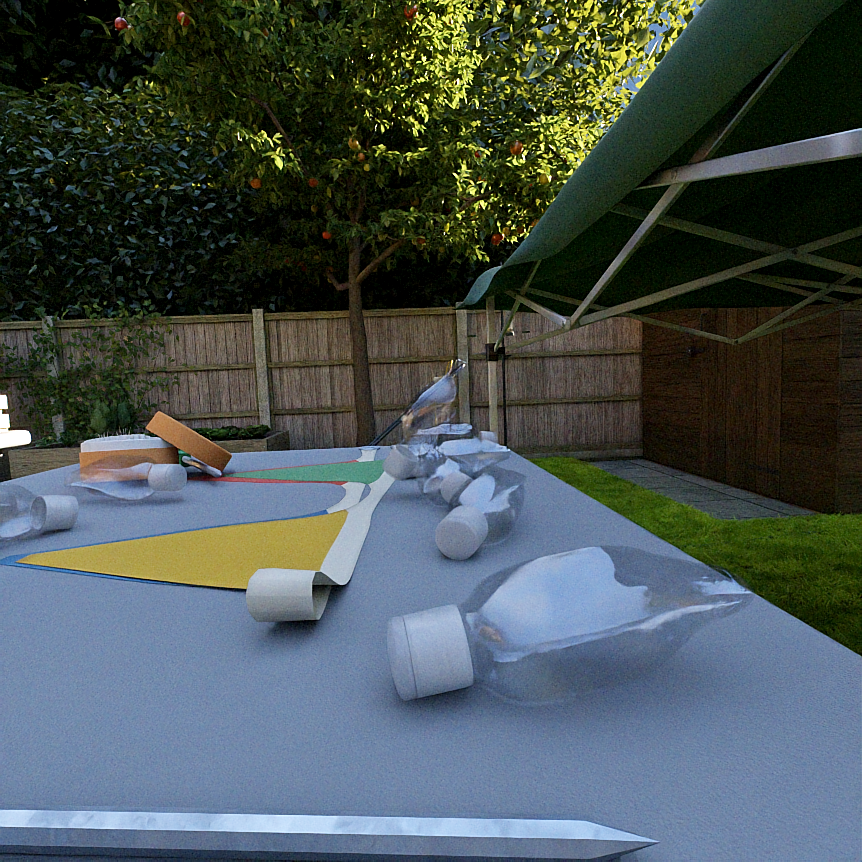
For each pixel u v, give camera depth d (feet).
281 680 0.562
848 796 0.380
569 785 0.401
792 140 3.762
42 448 15.181
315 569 0.889
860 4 2.025
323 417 17.884
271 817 0.350
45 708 0.529
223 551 1.015
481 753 0.440
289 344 17.617
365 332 16.188
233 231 20.148
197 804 0.398
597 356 18.152
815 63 2.395
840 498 9.928
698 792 0.390
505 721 0.480
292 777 0.421
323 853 0.337
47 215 18.284
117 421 15.226
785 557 7.727
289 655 0.614
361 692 0.534
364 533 1.099
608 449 18.350
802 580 6.920
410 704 0.511
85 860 0.353
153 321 17.126
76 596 0.823
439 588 0.796
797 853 0.337
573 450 18.293
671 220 3.887
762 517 10.170
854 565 7.333
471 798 0.393
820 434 10.200
